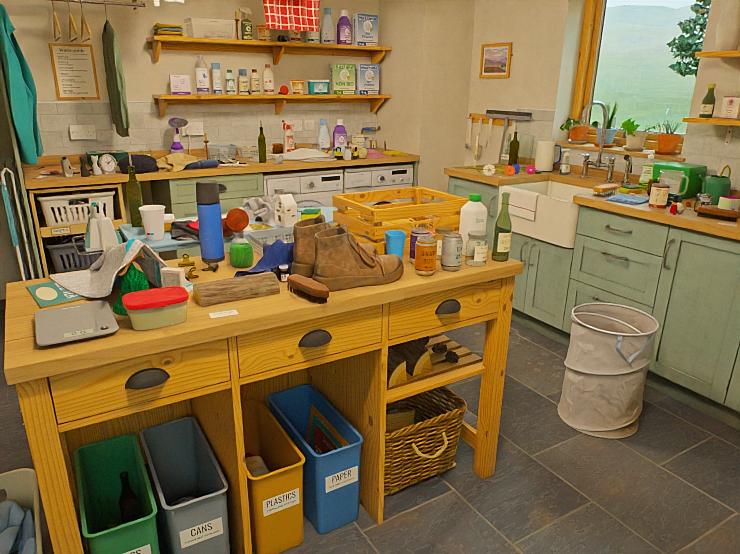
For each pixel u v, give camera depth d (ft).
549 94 12.164
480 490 6.927
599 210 9.353
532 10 12.184
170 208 11.441
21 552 5.559
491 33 13.318
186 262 5.913
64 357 3.990
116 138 12.269
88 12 11.326
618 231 8.952
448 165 14.650
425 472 6.973
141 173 10.813
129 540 4.967
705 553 6.036
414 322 5.720
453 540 6.167
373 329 5.469
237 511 5.460
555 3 11.652
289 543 5.988
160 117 12.602
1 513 5.546
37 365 3.912
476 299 6.088
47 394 4.067
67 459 5.964
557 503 6.729
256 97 12.755
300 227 5.479
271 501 5.649
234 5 12.702
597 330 7.562
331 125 14.810
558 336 10.858
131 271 4.715
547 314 10.726
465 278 5.807
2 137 11.207
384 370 5.704
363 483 6.504
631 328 8.360
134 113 12.309
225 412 5.205
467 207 6.274
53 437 4.181
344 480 6.084
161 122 12.644
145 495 5.669
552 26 11.809
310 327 5.082
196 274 5.696
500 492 6.897
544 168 11.988
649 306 8.887
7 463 7.308
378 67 14.456
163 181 11.600
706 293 8.074
